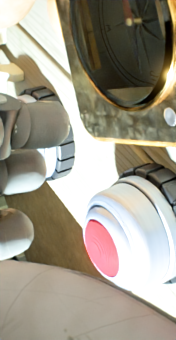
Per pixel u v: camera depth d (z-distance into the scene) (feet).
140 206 1.149
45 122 0.389
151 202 1.161
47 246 5.206
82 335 0.164
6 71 1.706
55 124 0.395
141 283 1.169
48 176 1.628
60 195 1.751
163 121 0.587
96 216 1.184
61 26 0.708
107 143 1.414
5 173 0.417
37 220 5.222
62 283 0.182
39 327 0.167
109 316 0.170
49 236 5.087
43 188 4.869
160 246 1.138
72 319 0.169
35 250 5.520
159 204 1.153
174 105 0.563
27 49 1.647
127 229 1.132
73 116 1.525
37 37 1.570
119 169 1.402
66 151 1.552
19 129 0.377
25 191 0.438
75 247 4.666
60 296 0.176
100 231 1.168
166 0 0.510
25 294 0.178
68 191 1.693
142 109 0.600
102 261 1.186
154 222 1.139
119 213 1.145
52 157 1.552
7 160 0.420
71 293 0.178
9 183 0.421
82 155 1.547
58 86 1.547
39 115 0.387
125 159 1.364
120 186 1.211
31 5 1.421
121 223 1.143
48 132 0.392
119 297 0.180
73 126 1.542
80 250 4.599
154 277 1.170
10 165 0.419
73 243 4.676
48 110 0.393
